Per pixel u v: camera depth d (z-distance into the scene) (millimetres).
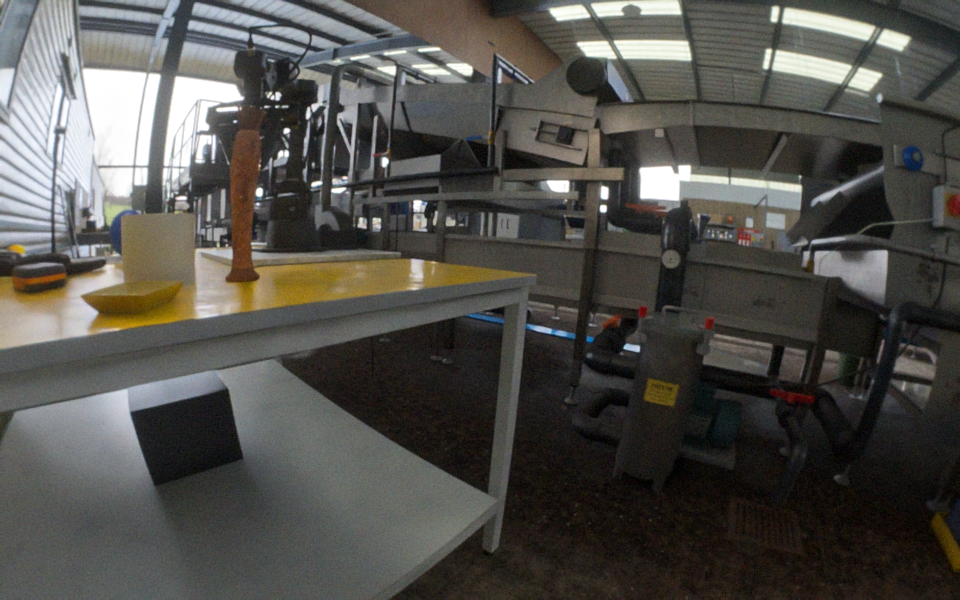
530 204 3062
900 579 335
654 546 807
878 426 1160
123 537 417
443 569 763
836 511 725
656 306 1366
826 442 1157
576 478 1166
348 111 2649
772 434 1324
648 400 1013
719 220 8702
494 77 1715
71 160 2465
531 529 921
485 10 6260
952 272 491
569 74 1500
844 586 437
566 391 1928
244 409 1049
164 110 2600
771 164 1442
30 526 294
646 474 1033
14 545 227
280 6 6805
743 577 615
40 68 919
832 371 2078
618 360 1145
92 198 4857
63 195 2244
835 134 919
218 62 10858
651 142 1643
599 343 1282
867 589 382
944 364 519
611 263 1636
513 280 629
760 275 1220
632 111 1480
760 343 2955
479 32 6259
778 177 11832
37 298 248
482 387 1950
